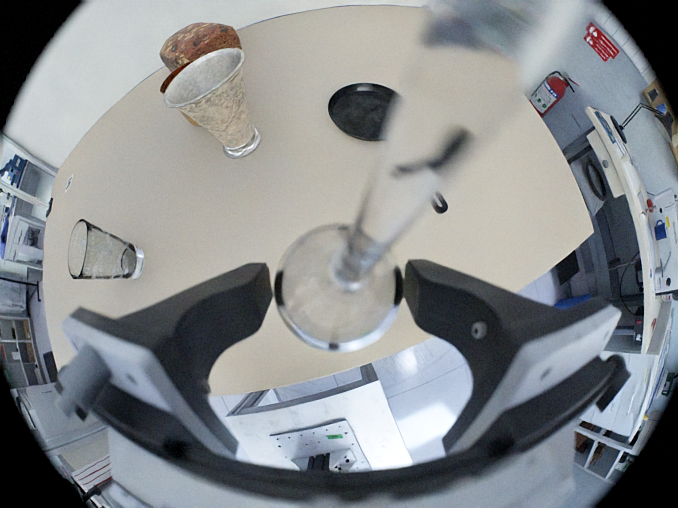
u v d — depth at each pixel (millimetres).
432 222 290
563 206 299
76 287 267
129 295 269
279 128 315
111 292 269
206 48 253
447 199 296
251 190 297
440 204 294
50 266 272
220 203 294
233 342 75
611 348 474
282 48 359
